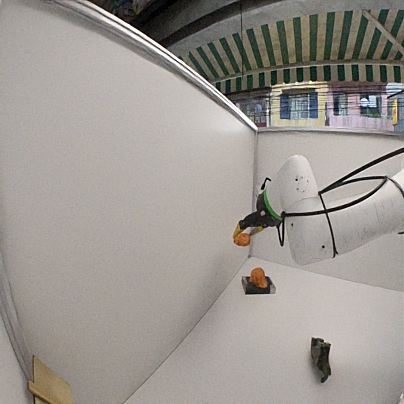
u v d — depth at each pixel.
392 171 0.614
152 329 0.431
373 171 0.681
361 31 1.160
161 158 0.410
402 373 0.282
